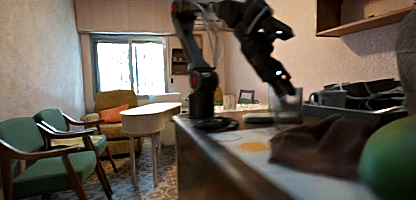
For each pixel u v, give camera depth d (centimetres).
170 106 263.8
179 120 71.3
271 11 51.0
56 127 213.3
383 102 70.1
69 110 309.1
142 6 399.9
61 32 292.8
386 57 155.3
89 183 235.8
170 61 444.8
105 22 383.3
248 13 53.0
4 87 163.4
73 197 207.3
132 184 228.2
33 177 141.2
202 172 47.2
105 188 199.6
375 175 16.8
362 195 22.6
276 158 31.8
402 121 19.2
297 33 240.8
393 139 17.5
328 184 25.1
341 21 188.0
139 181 237.4
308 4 223.0
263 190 24.4
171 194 207.8
